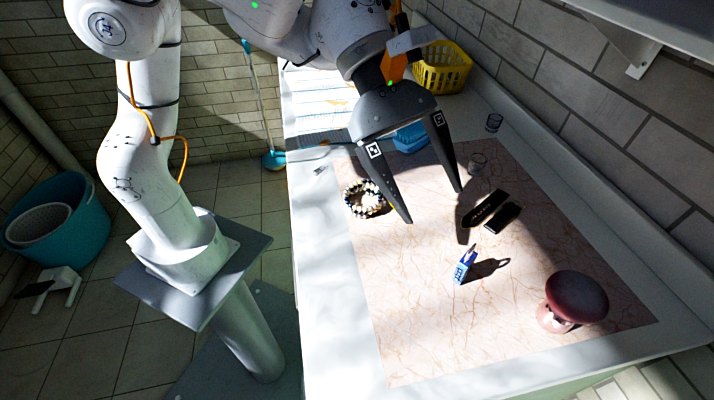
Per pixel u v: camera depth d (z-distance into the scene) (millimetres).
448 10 896
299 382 1092
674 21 229
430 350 361
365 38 338
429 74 739
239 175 1858
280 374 1101
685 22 227
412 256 450
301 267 438
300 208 516
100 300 1313
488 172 577
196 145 1833
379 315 390
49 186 1472
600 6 275
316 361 354
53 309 1285
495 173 575
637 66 421
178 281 567
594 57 487
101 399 1066
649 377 478
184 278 561
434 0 969
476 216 499
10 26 1276
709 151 366
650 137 426
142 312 1277
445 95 780
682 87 382
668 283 416
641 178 445
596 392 582
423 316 389
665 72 397
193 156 1880
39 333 1218
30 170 1521
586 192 519
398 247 461
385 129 372
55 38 1335
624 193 473
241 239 654
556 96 569
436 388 336
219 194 1748
